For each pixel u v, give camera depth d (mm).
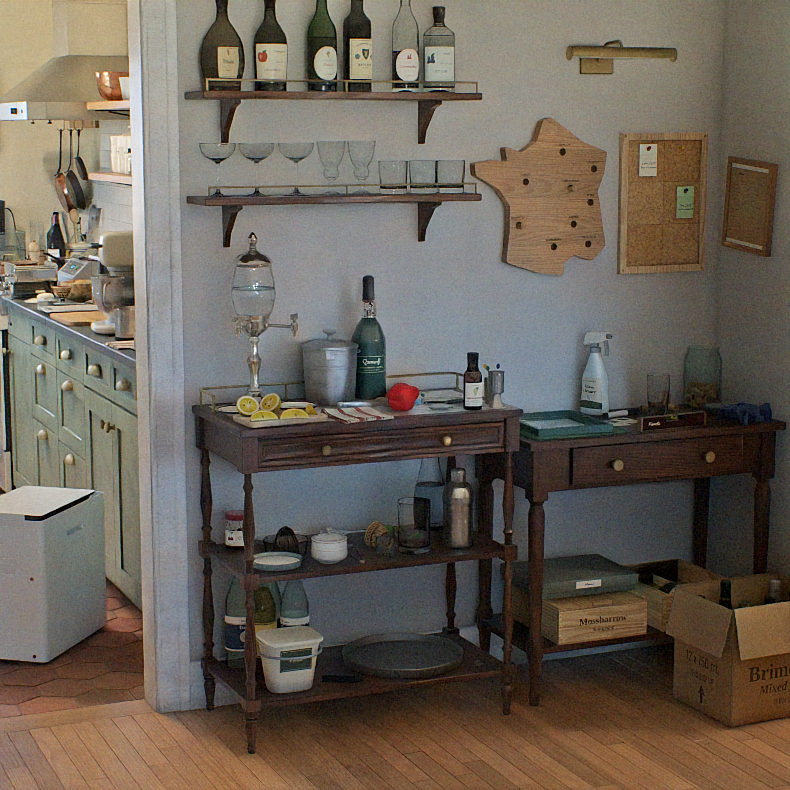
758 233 5049
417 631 5058
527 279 5037
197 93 4438
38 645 5165
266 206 4685
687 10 5122
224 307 4678
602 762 4383
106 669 5141
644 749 4475
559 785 4231
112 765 4367
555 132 4967
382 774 4304
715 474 4939
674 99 5148
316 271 4770
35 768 4347
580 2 4977
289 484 4829
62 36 7451
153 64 4491
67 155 8557
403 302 4889
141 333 4655
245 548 4362
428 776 4290
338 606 4944
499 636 4948
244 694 4499
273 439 4342
